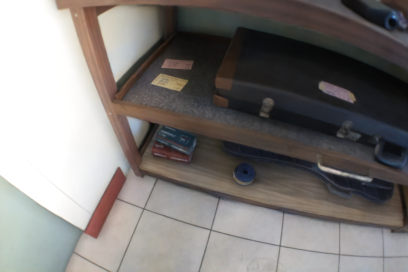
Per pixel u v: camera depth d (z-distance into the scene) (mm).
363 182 746
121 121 630
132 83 601
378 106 458
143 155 888
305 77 507
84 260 666
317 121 485
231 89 494
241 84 475
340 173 438
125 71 713
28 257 435
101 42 432
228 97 516
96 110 608
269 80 482
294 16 255
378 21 232
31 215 459
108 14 518
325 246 735
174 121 531
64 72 434
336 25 240
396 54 226
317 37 719
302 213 774
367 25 219
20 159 354
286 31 748
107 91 518
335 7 256
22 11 256
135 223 789
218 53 749
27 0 254
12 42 264
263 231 789
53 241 559
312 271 671
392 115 440
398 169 440
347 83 512
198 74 651
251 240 767
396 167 439
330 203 764
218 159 892
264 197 784
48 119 421
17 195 404
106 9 416
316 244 744
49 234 539
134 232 765
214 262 708
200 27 847
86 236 730
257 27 775
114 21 557
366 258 676
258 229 795
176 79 629
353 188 755
